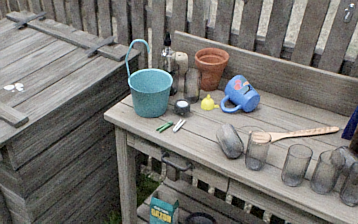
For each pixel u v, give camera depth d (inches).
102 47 68.04
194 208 74.11
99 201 77.51
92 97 63.25
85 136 65.65
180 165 52.82
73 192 69.04
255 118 53.94
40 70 64.31
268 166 46.67
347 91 51.53
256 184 44.96
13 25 77.27
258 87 58.91
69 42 71.12
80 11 80.48
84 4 78.36
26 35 73.93
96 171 72.46
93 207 76.52
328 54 54.70
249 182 45.46
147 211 73.89
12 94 59.09
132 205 67.62
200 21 64.03
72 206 70.46
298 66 53.64
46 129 57.40
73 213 72.06
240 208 81.22
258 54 56.52
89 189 72.87
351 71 54.10
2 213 65.26
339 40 53.01
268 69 56.45
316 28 53.92
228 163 47.29
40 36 73.54
